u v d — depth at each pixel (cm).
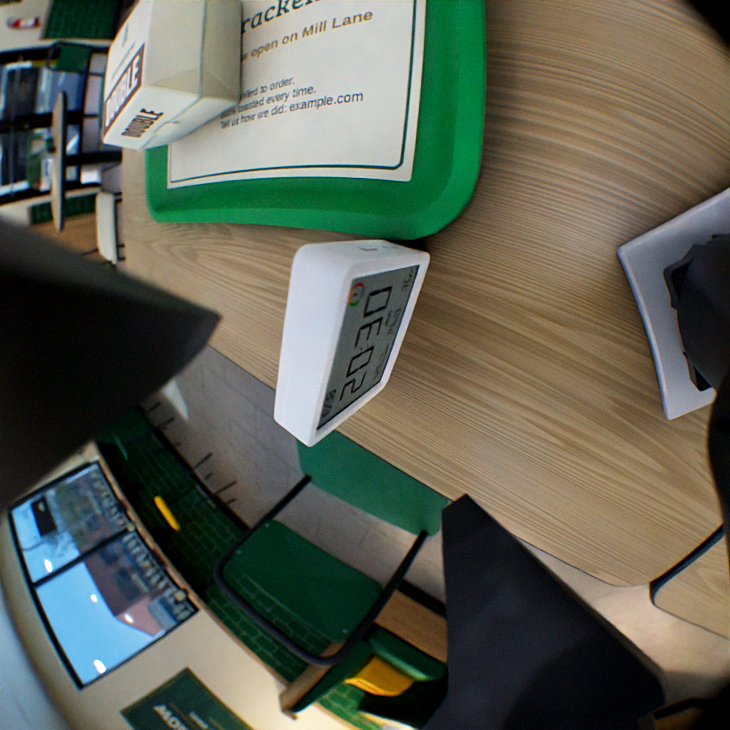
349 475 72.7
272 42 13.5
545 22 5.2
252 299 25.1
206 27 11.6
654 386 8.9
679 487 8.3
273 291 23.1
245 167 19.7
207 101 15.3
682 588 7.4
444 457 18.5
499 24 6.6
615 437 10.9
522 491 15.5
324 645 188.6
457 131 9.7
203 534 263.9
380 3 8.7
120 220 236.2
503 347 13.9
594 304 10.2
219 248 25.6
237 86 16.3
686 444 7.9
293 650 42.7
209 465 281.9
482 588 5.6
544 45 6.1
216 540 261.5
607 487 11.6
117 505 252.0
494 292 13.3
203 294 30.0
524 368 13.5
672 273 6.1
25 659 88.4
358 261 9.6
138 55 10.9
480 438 16.4
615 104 5.6
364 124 13.3
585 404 11.7
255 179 19.7
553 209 9.9
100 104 103.5
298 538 66.6
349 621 47.1
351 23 10.3
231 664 162.7
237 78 16.0
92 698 95.8
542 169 9.4
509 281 12.6
